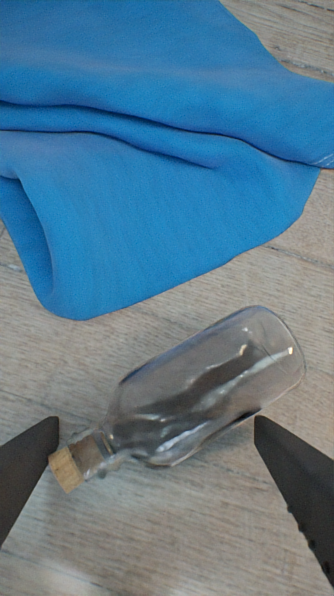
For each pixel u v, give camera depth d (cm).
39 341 19.7
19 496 12.7
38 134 22.1
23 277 20.7
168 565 16.9
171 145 21.9
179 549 17.1
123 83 20.1
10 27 23.8
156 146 22.1
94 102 20.3
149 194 22.3
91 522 17.2
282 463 13.9
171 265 21.1
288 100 21.4
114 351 19.8
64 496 17.5
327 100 21.8
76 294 18.9
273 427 16.1
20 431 18.2
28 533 16.9
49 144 21.3
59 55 22.1
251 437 18.8
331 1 29.6
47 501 17.4
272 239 22.5
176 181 22.9
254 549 17.3
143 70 21.0
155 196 22.4
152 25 25.6
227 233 22.0
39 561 16.6
